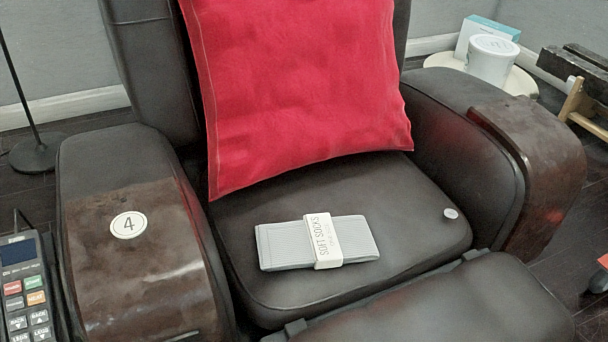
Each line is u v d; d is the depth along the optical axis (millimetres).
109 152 697
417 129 936
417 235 753
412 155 962
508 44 1695
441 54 2018
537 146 750
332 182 826
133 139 738
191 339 530
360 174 846
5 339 534
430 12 1904
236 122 717
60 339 560
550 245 1140
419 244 743
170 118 803
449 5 1926
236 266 702
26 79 1351
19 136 1384
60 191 625
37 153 1286
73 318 502
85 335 474
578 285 1040
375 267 705
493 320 580
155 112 787
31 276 567
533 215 767
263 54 682
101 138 743
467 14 2006
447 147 860
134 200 580
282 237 691
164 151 720
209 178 763
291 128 724
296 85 712
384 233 741
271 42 679
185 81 789
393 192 819
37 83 1375
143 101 773
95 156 684
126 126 791
